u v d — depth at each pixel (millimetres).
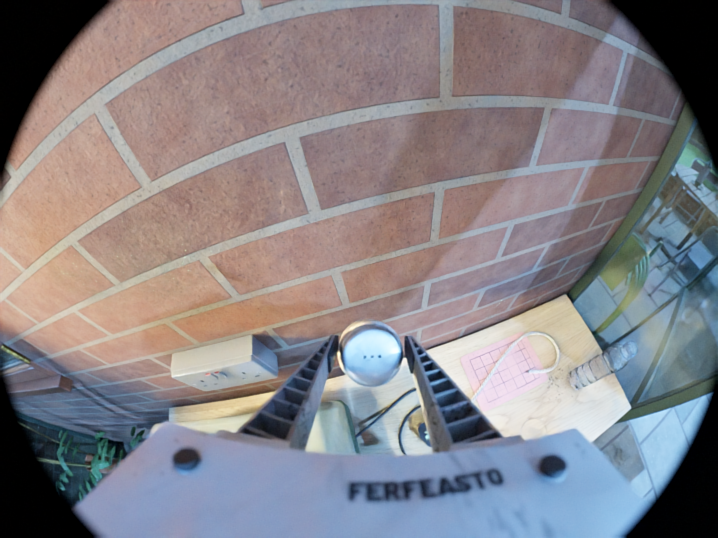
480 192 227
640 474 600
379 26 105
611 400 375
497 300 453
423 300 367
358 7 94
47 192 100
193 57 92
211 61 97
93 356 273
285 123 141
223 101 118
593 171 234
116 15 53
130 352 289
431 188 211
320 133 153
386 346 145
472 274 346
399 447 427
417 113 155
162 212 159
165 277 207
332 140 159
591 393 400
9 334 168
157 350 302
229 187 164
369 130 159
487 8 97
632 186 278
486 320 525
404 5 95
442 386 107
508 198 242
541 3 89
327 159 169
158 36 74
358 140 163
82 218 131
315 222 211
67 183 106
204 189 158
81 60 59
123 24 59
